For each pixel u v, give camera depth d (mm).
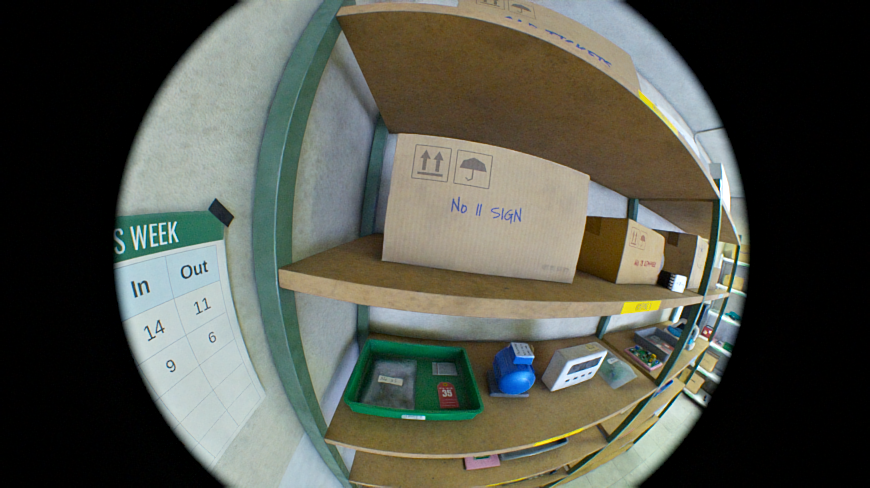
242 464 67
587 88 170
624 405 270
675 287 256
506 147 494
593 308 181
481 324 639
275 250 155
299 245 253
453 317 629
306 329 281
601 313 183
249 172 134
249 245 152
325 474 238
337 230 387
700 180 178
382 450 229
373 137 496
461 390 410
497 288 202
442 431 289
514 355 391
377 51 181
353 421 279
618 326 693
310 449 218
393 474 337
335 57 194
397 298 168
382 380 389
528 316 177
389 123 440
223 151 95
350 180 409
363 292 166
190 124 54
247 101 98
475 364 520
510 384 363
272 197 145
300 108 138
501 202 237
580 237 242
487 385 432
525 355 384
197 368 69
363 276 185
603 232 325
